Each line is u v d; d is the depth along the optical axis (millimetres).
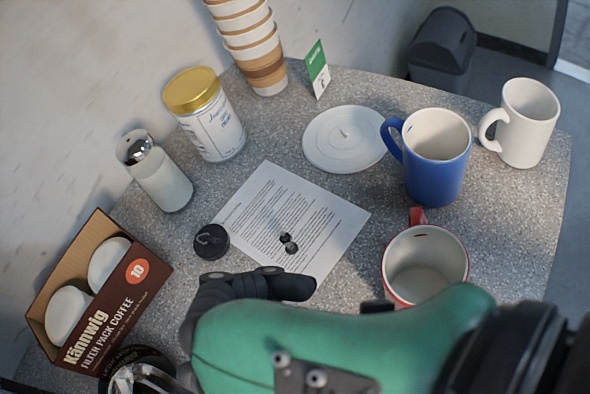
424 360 102
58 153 478
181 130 628
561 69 1611
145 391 357
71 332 362
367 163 489
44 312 422
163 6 536
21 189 437
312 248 448
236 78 667
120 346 438
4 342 450
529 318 86
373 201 461
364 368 111
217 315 150
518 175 423
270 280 233
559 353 76
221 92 492
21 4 331
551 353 78
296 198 491
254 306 147
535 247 370
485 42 1798
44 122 439
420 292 379
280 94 610
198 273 469
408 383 102
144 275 437
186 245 497
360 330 122
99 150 543
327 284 420
